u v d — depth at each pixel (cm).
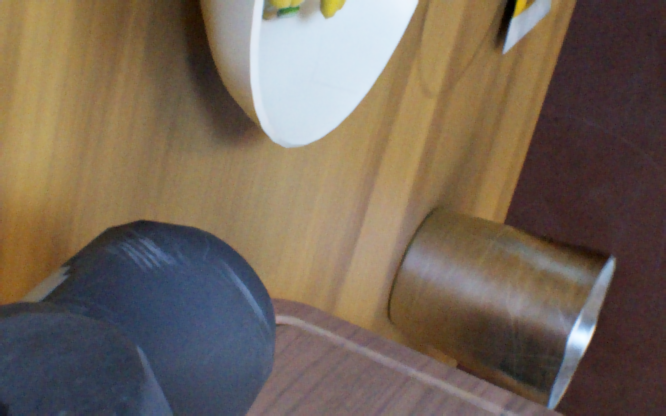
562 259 52.8
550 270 52.4
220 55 26.7
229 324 13.8
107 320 13.2
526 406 36.6
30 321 6.8
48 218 26.7
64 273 14.3
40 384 6.2
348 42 32.8
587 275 52.0
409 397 35.8
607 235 104.3
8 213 25.2
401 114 46.4
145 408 5.8
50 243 27.2
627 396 107.6
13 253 26.0
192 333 13.5
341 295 48.3
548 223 106.1
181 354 13.4
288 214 39.7
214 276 14.0
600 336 107.1
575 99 102.2
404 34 43.2
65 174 26.7
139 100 28.3
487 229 54.5
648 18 98.0
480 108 56.7
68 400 6.0
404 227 52.7
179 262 13.9
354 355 37.1
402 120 46.8
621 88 100.4
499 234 54.1
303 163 39.2
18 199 25.4
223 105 32.4
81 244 28.4
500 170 65.5
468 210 62.3
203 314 13.7
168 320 13.4
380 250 50.8
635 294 104.8
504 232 54.3
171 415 6.3
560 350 51.2
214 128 32.4
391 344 38.1
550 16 62.4
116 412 5.8
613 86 100.6
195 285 13.8
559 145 103.8
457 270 53.3
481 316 52.7
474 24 50.6
